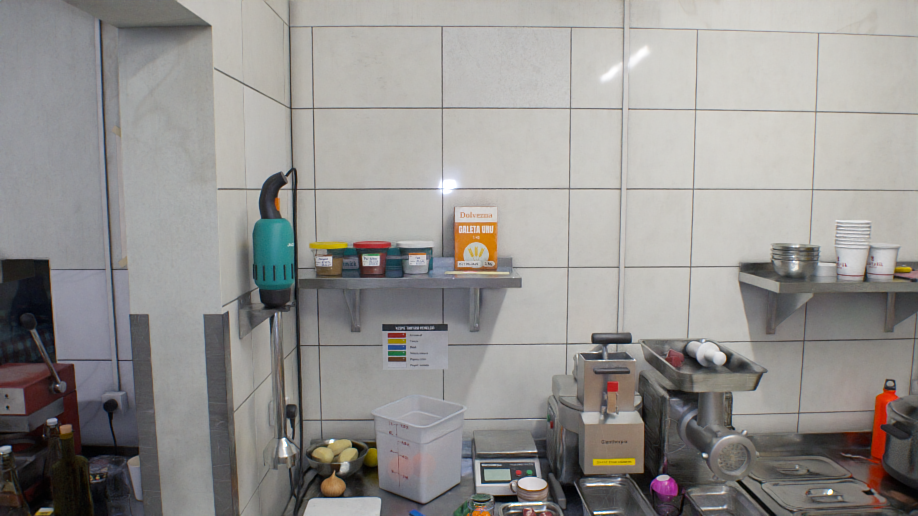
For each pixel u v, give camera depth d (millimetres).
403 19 1930
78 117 1940
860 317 2061
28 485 1688
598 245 2017
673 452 1772
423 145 1972
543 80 1959
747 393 2081
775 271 2027
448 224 2000
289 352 1928
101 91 1925
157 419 1361
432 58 1945
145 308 1335
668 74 1964
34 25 1906
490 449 1851
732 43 1958
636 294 2037
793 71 1971
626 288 2034
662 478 1717
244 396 1487
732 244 2026
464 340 2041
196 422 1364
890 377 2086
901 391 2093
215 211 1316
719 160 1996
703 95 1973
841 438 2061
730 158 1996
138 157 1301
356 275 1804
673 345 1958
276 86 1784
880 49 1968
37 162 1952
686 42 1955
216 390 1355
